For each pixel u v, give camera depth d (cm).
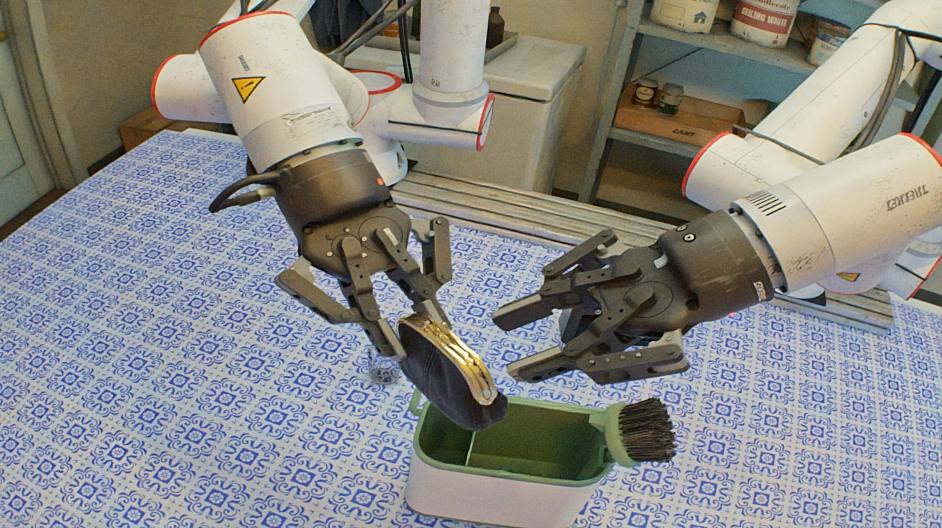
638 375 36.4
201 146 123.3
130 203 106.0
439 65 84.6
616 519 66.4
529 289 96.2
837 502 68.2
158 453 67.4
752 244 34.8
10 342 77.2
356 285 42.0
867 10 145.6
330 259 42.1
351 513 64.7
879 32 49.0
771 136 46.8
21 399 69.9
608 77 198.1
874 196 31.9
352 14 199.3
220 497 64.1
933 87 63.7
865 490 69.6
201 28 227.7
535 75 155.7
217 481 65.7
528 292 95.6
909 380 86.2
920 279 74.6
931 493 68.6
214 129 236.5
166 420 71.4
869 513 66.6
